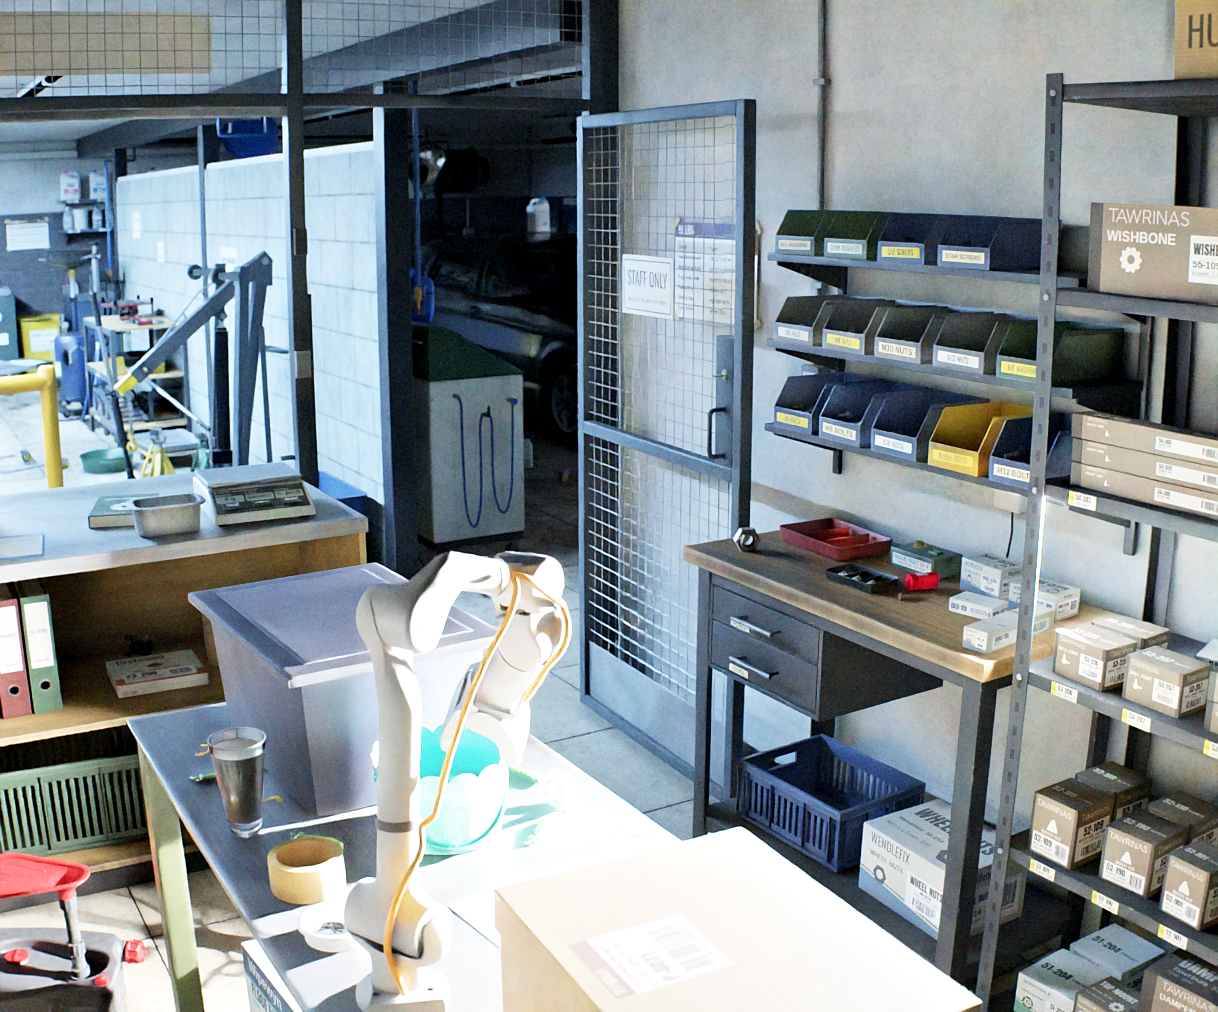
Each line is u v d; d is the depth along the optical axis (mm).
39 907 3213
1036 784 3047
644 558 4481
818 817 3185
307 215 6632
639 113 3817
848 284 3433
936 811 3077
